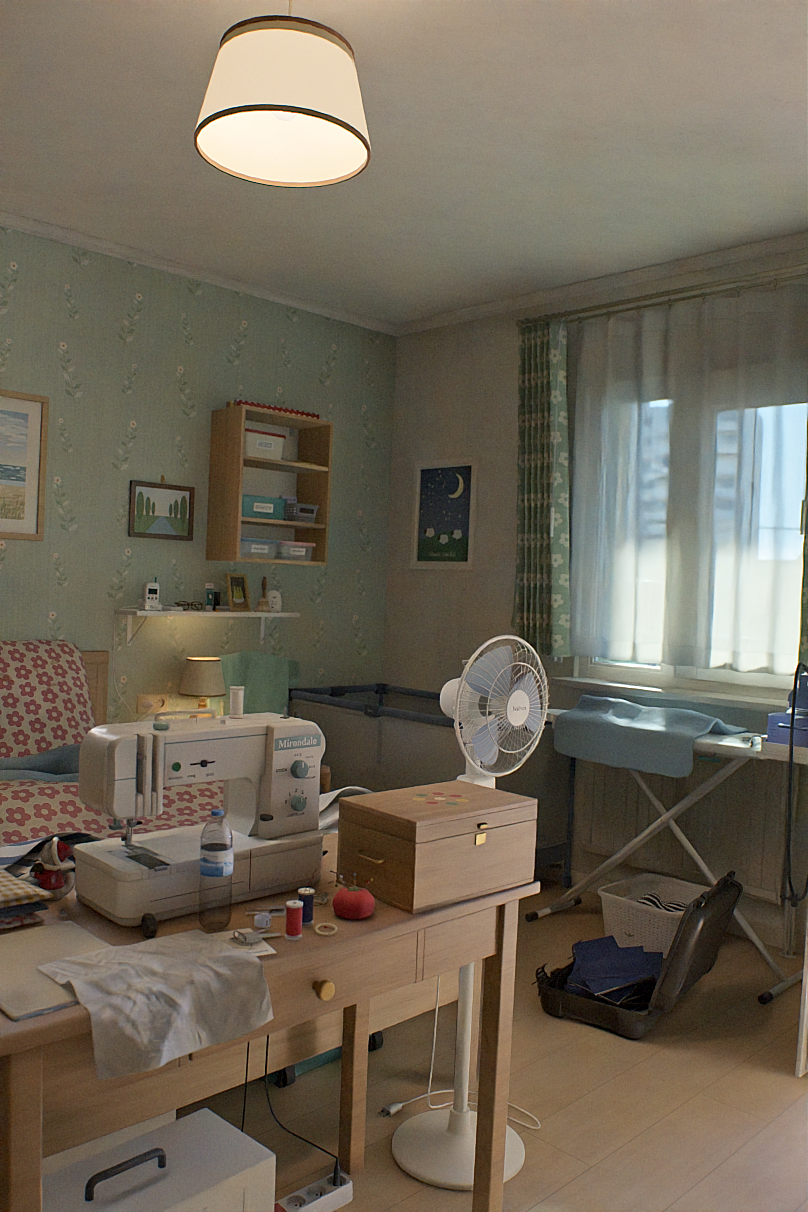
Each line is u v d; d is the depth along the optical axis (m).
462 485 4.592
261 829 1.607
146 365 3.967
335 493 4.714
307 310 4.532
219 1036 1.232
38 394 3.652
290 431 4.497
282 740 1.605
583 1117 2.264
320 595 4.678
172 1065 1.248
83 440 3.790
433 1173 1.988
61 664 3.546
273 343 4.412
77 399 3.764
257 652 4.362
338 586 4.755
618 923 3.354
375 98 2.576
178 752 1.480
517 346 4.371
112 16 2.214
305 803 1.626
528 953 3.312
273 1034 1.970
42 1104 1.123
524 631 4.165
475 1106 2.299
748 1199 1.951
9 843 2.322
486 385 4.504
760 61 2.289
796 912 3.401
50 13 2.203
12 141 2.899
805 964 2.460
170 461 4.069
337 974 1.443
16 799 2.466
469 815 1.605
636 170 2.951
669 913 3.192
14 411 3.581
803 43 2.198
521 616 4.157
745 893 3.455
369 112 2.657
